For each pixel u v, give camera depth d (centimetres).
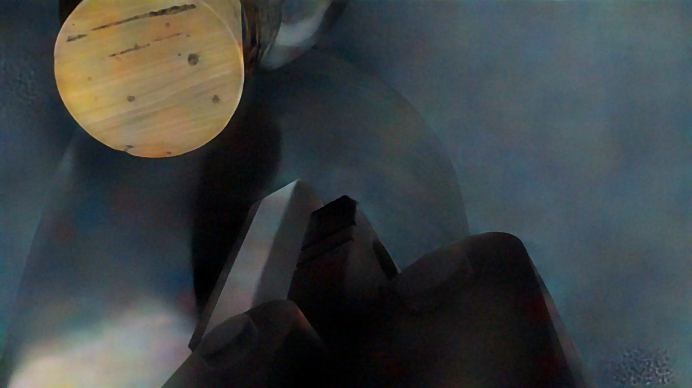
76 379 9.6
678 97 18.4
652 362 24.5
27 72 16.2
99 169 13.1
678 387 25.6
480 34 16.9
